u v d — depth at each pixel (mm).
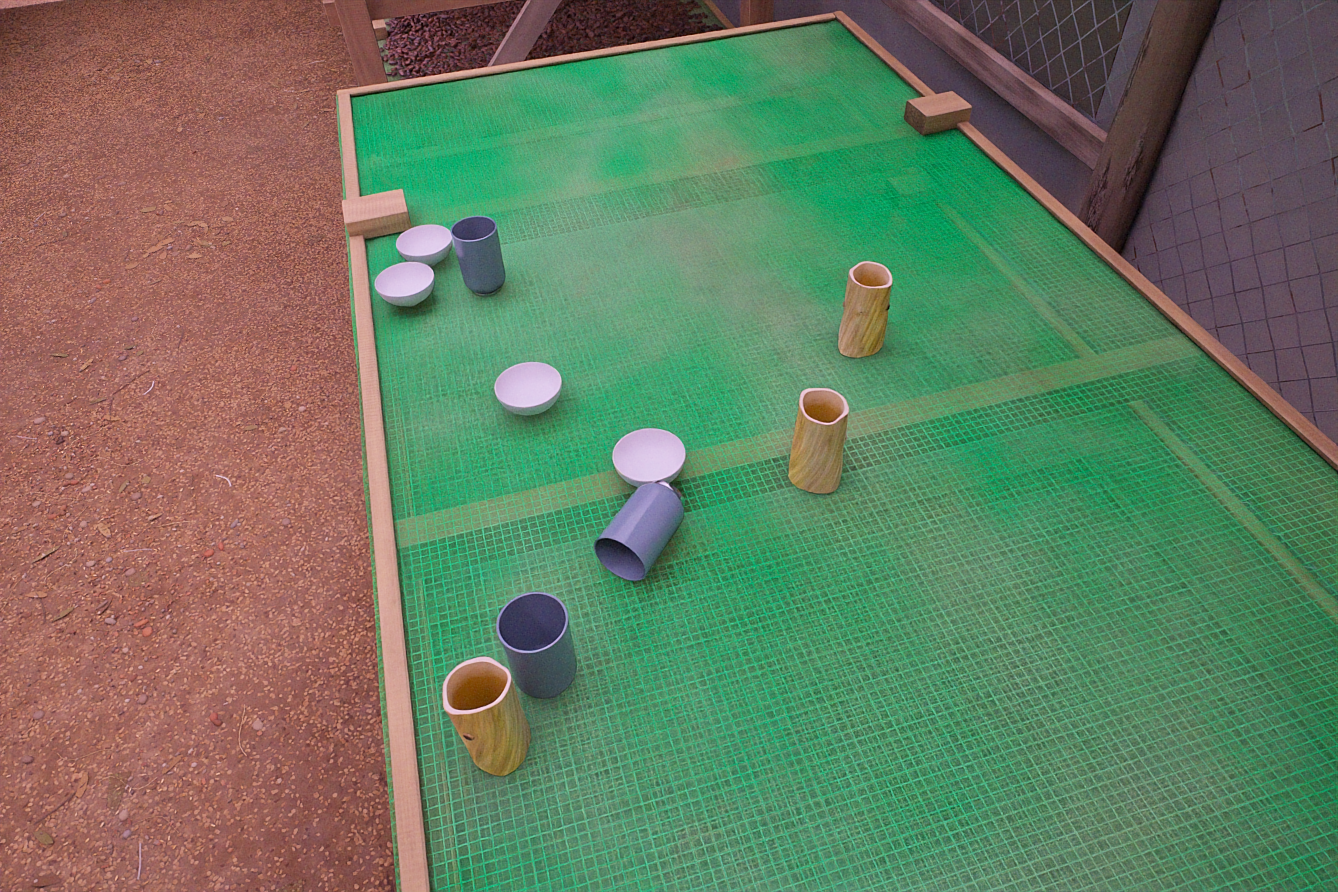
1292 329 1335
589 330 1344
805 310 1357
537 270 1455
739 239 1495
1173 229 1502
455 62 2742
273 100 3604
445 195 1625
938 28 1988
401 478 1147
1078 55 1676
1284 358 1362
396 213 1515
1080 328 1298
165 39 4086
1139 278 1355
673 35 2801
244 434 2282
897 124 1741
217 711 1749
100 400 2392
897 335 1307
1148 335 1282
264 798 1626
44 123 3544
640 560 1039
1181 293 1531
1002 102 1890
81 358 2519
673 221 1538
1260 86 1294
